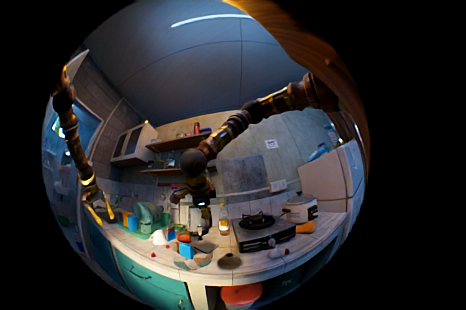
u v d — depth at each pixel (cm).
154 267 16.4
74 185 64.3
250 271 12.9
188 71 106.0
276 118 95.2
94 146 68.8
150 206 62.7
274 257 14.2
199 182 20.7
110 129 95.6
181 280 13.3
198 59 90.4
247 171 78.6
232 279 11.9
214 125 108.5
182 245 27.4
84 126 101.4
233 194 72.8
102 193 20.6
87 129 110.8
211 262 21.5
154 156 108.6
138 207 60.2
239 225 42.8
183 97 149.1
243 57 84.9
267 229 29.5
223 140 23.8
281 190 63.9
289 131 84.3
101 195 19.8
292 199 40.8
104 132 85.2
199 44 70.7
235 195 72.3
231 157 88.0
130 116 136.5
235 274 13.2
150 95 132.7
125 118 125.0
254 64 92.0
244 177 77.0
